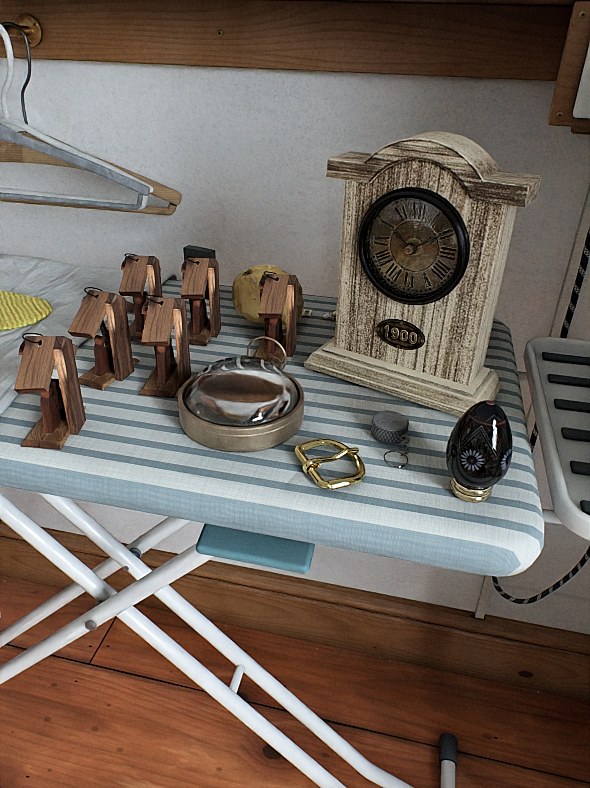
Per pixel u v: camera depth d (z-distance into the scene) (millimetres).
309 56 752
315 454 458
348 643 1286
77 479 438
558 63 698
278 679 1236
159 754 1104
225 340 617
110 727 1143
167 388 525
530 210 801
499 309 877
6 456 450
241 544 468
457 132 775
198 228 919
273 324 574
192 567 640
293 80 787
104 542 795
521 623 1168
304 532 412
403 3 704
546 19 681
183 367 527
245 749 1115
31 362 430
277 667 1259
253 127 828
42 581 1422
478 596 1165
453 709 1190
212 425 447
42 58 827
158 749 1111
